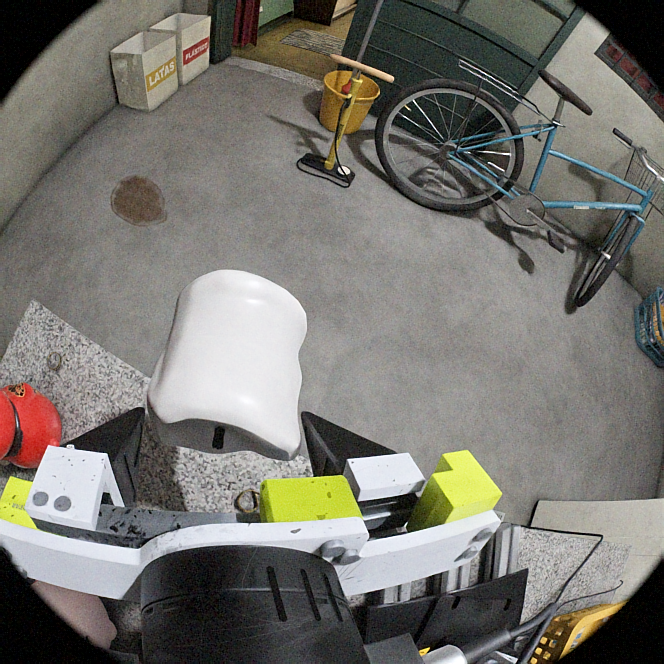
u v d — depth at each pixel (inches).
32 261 43.91
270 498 3.09
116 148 54.47
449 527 3.58
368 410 49.32
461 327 57.20
